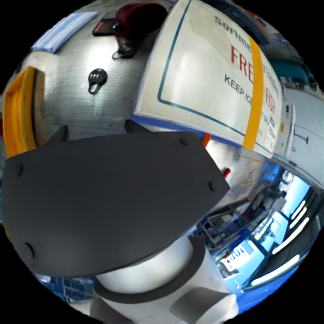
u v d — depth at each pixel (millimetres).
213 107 100
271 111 145
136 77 178
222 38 61
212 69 81
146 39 137
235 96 103
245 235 1462
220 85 91
